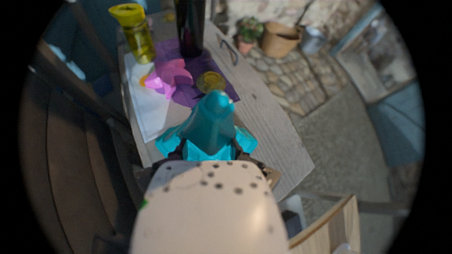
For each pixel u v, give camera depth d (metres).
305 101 1.032
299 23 1.177
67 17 0.224
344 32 1.110
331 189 0.814
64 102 0.156
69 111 0.168
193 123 0.141
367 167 0.967
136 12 0.175
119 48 0.315
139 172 0.116
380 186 0.935
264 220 0.061
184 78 0.286
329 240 0.250
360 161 0.967
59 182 0.103
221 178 0.094
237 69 0.346
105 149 0.267
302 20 1.133
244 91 0.325
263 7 0.832
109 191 0.214
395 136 0.892
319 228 0.262
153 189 0.080
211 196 0.076
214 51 0.356
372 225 0.757
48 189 0.079
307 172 0.285
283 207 0.582
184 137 0.185
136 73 0.294
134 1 0.377
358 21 0.843
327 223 0.266
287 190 0.264
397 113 0.810
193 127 0.149
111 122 0.340
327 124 0.999
